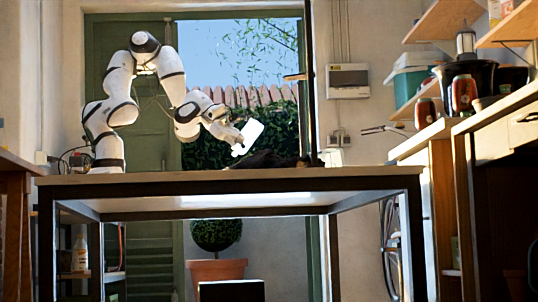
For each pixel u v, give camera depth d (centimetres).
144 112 570.4
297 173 274.2
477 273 266.7
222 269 684.7
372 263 543.1
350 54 558.9
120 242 488.8
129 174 269.2
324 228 544.4
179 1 558.0
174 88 358.5
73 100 546.6
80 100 547.4
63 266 444.5
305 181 275.1
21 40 434.7
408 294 355.2
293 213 429.0
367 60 559.0
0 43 432.8
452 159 312.2
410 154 357.1
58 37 535.0
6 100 429.3
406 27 563.1
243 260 694.3
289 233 742.7
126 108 345.3
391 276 515.0
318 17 561.1
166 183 270.9
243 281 351.2
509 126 236.3
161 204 376.5
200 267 684.9
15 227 230.6
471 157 270.2
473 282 276.4
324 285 543.0
